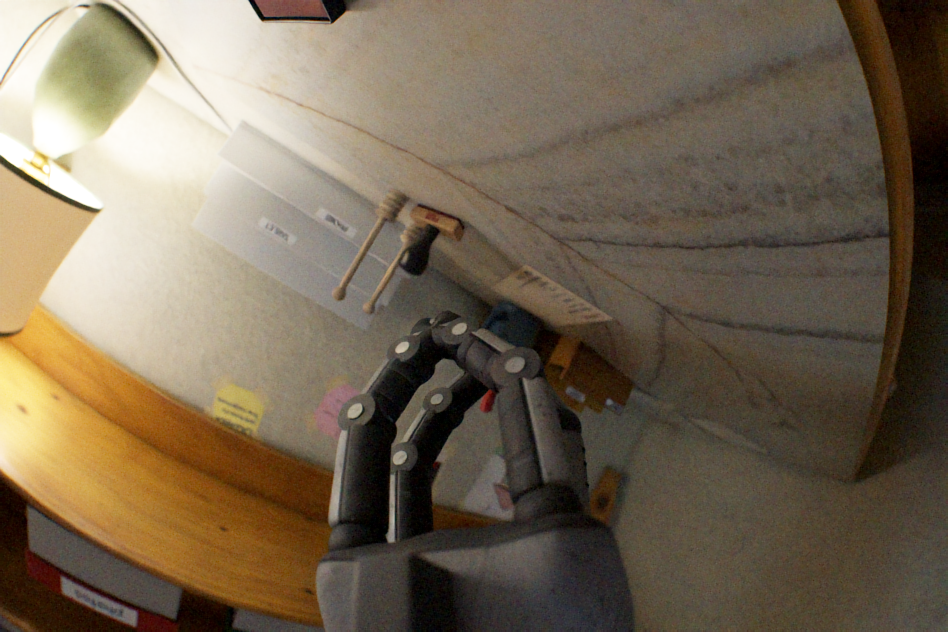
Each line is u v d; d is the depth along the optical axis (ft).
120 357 1.185
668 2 0.218
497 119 0.525
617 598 0.215
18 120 0.540
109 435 1.035
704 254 0.549
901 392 1.162
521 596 0.210
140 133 1.110
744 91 0.254
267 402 1.542
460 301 1.944
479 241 1.105
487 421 2.097
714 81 0.267
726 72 0.249
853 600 0.820
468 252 1.265
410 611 0.167
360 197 1.282
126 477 0.928
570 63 0.354
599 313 1.134
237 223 1.261
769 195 0.348
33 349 0.880
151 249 1.227
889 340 0.363
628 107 0.372
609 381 1.796
